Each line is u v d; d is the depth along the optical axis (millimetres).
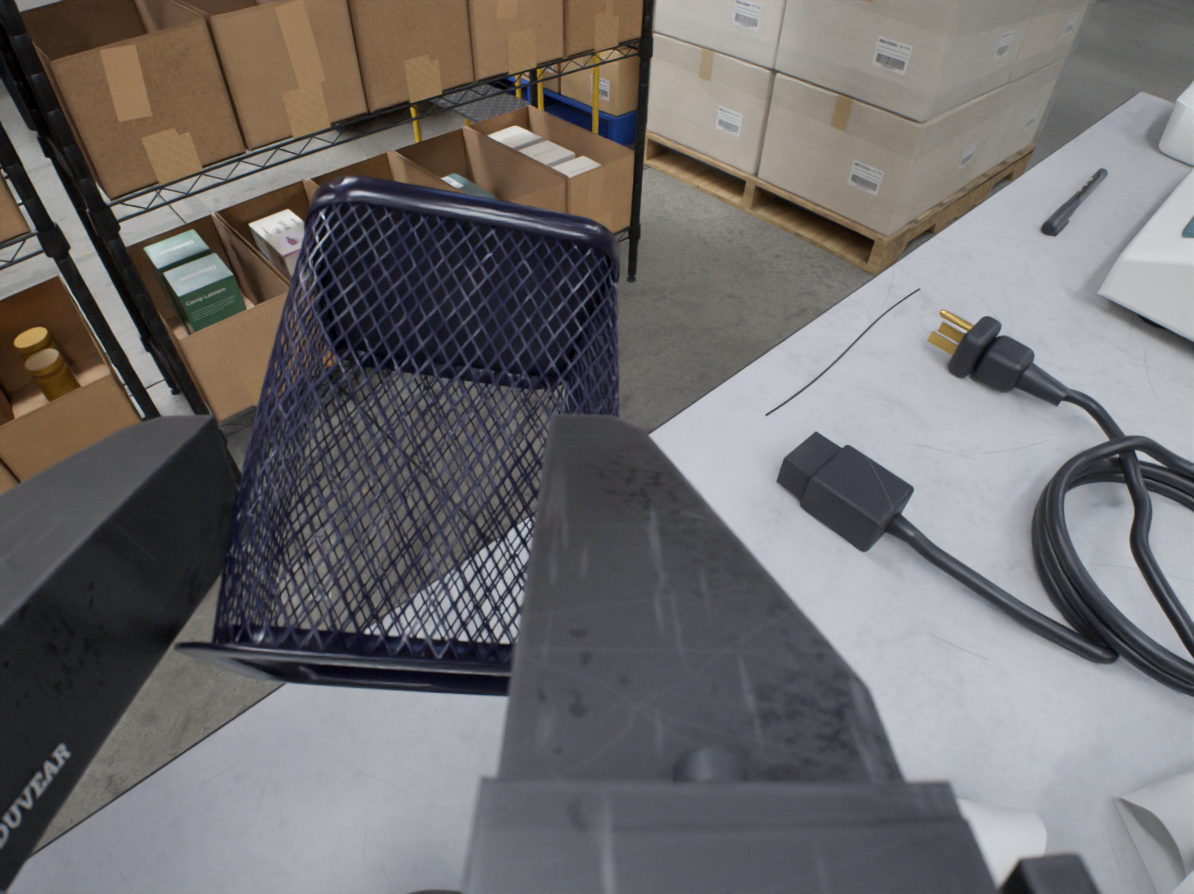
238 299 1365
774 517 284
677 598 74
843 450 283
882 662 240
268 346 1302
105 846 192
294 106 1080
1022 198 493
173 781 207
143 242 1406
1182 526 282
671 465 99
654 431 317
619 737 58
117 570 89
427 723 223
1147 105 671
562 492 92
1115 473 295
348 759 214
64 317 1366
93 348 1445
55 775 75
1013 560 270
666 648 68
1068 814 202
